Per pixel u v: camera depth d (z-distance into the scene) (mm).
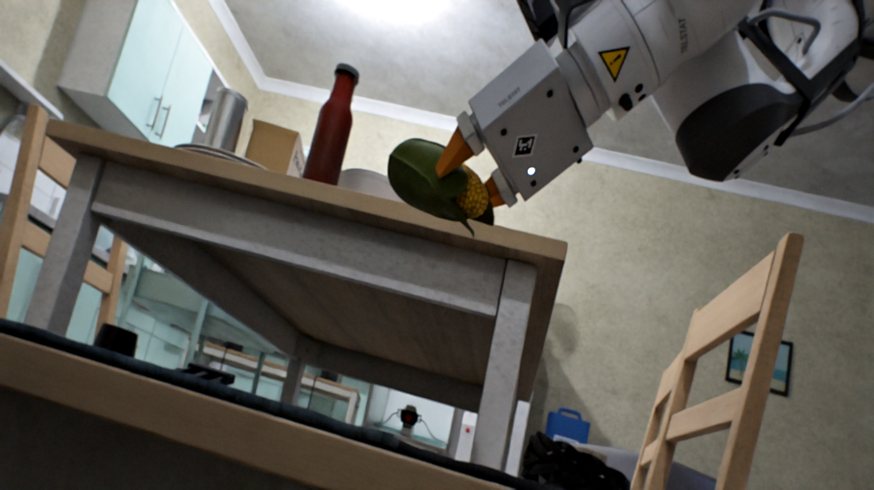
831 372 4115
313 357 2028
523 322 869
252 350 3973
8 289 1265
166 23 3332
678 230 4411
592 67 581
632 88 583
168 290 1751
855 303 4186
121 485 382
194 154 937
